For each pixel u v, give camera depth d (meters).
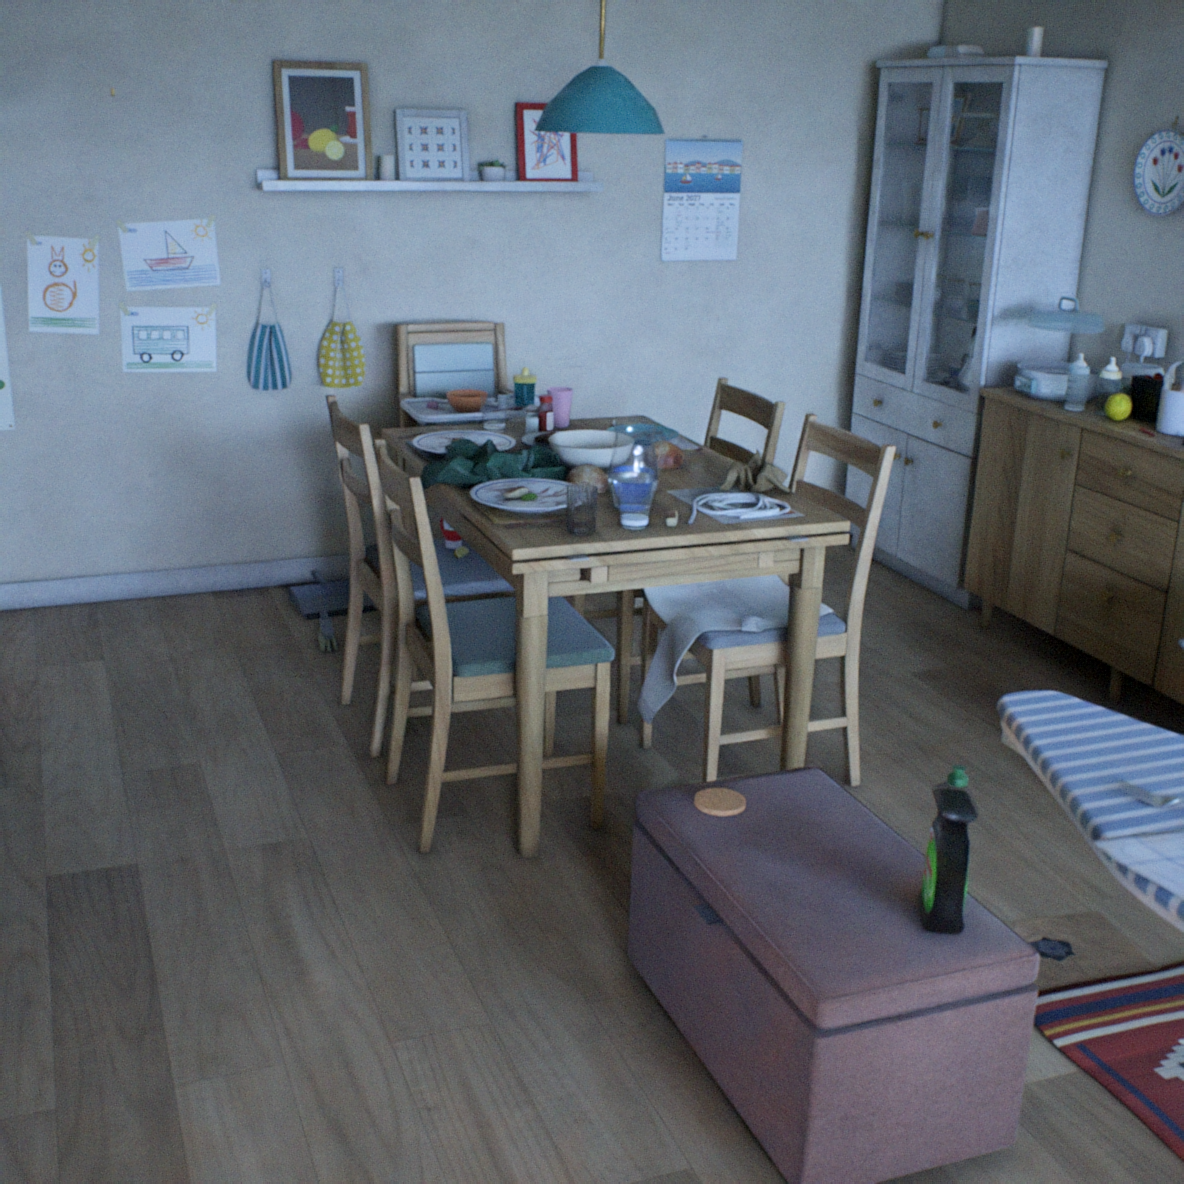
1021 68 4.416
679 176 5.120
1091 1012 2.753
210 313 4.704
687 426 5.441
